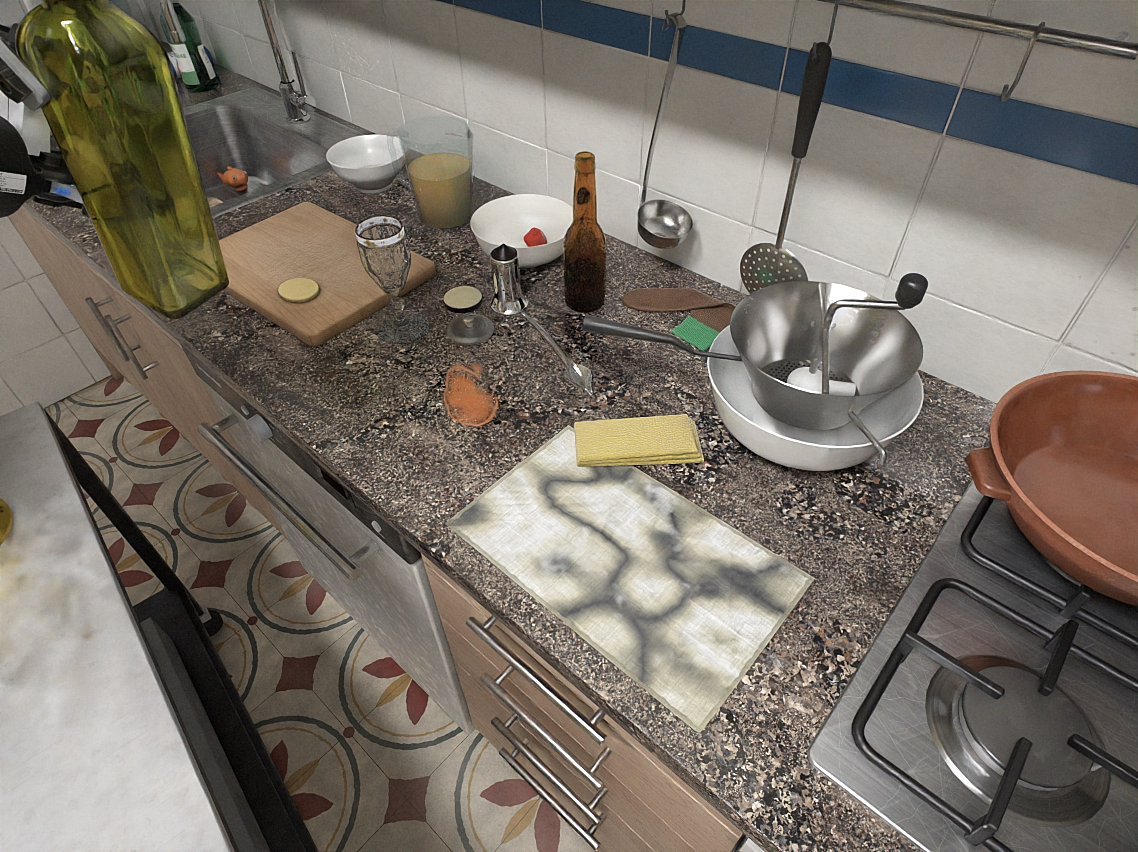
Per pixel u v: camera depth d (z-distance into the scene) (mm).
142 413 2172
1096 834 519
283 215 1178
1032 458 721
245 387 897
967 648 625
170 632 1397
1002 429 691
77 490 985
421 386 895
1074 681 602
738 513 744
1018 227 743
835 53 772
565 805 1150
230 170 1622
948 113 729
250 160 1675
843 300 694
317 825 1341
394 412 861
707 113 921
